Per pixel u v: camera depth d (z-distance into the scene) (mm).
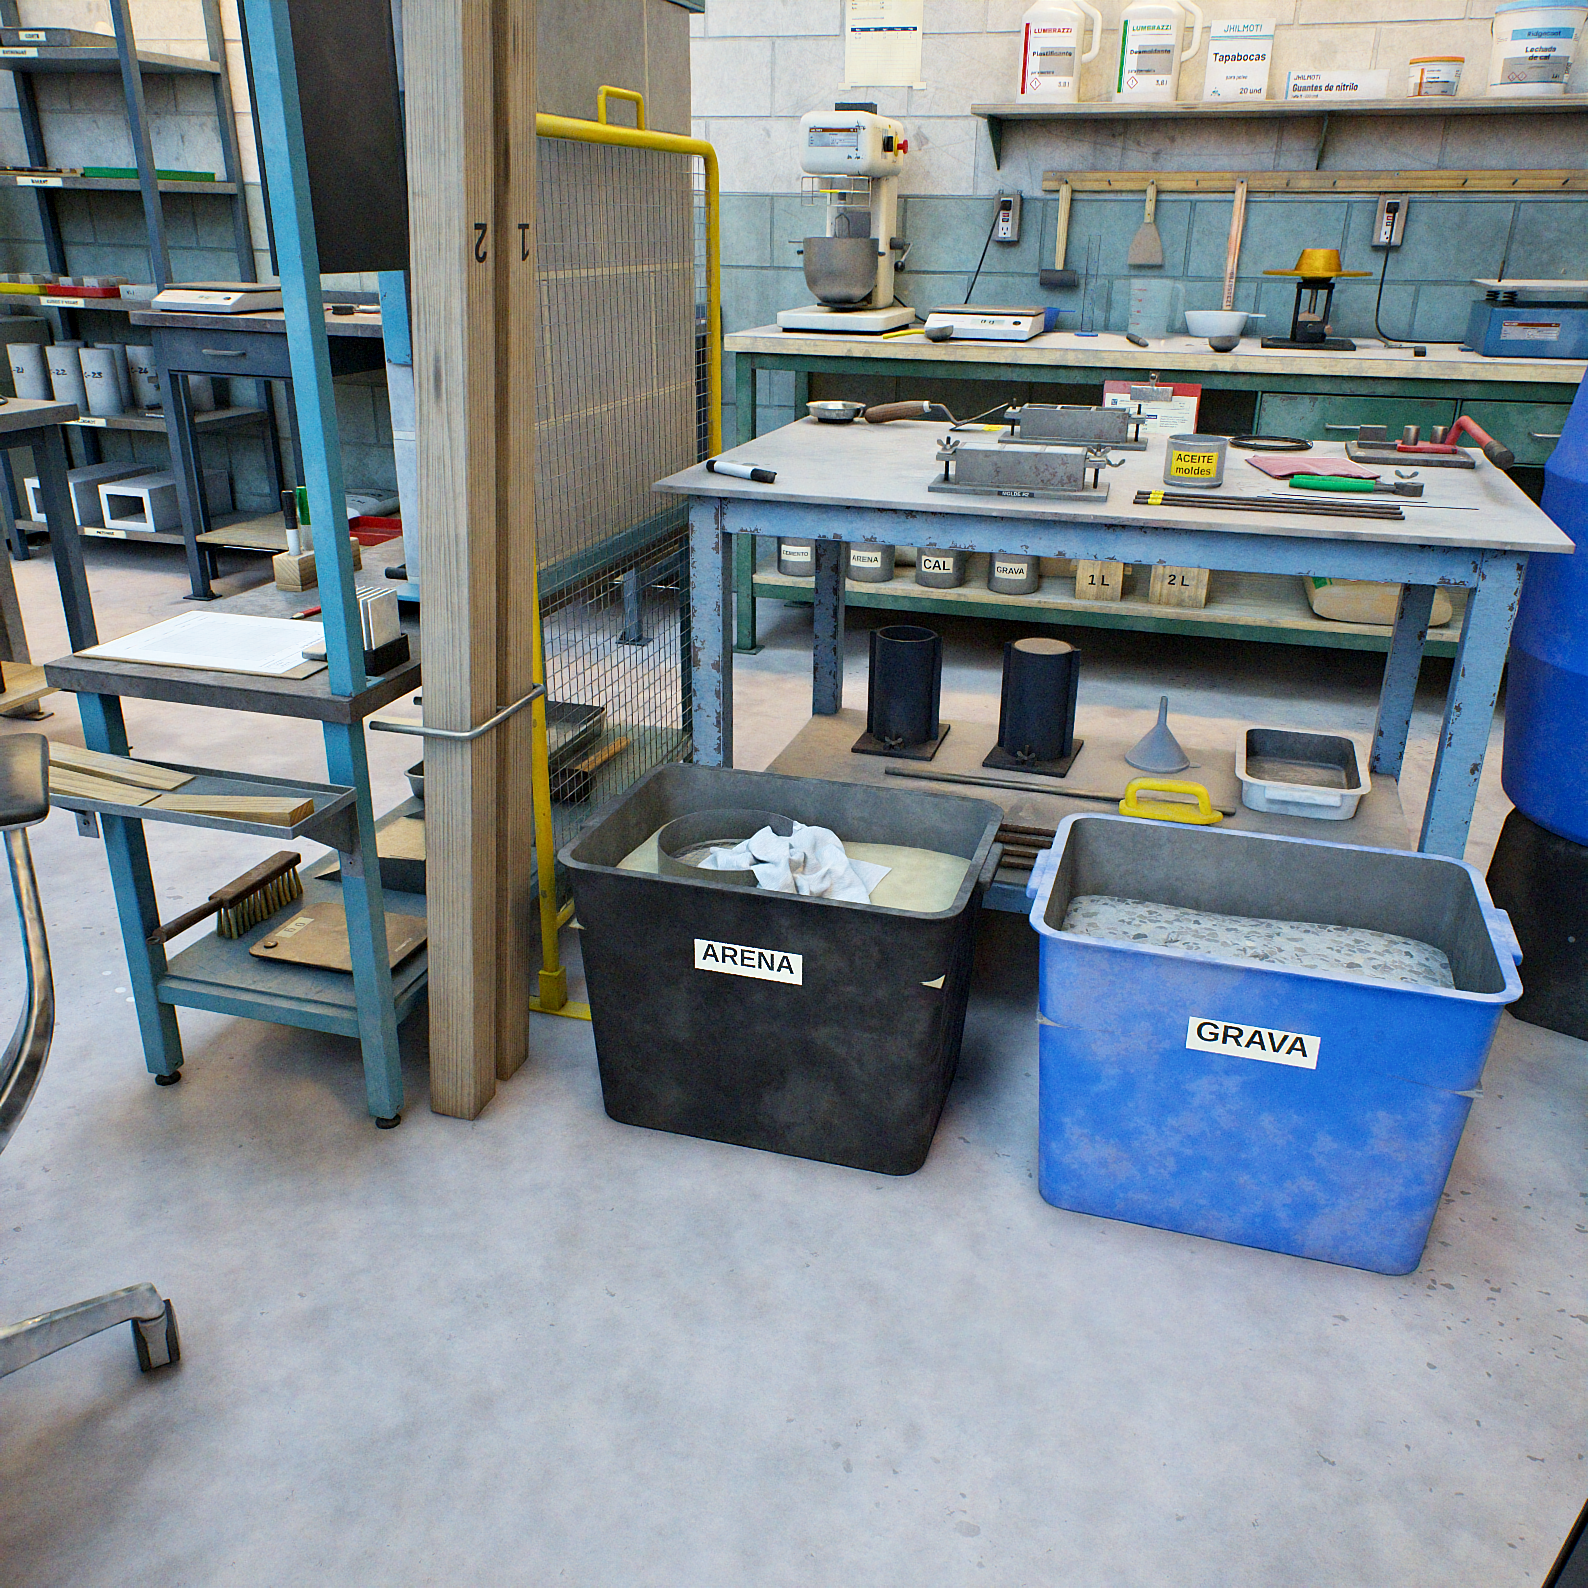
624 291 2139
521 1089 2002
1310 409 3381
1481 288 3746
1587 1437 1468
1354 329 3862
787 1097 1825
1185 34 3728
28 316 4977
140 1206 1762
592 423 2201
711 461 2084
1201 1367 1541
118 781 1713
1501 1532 1361
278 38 1407
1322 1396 1508
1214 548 1845
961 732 2722
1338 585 3574
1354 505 1893
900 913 1649
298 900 2163
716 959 1762
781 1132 1852
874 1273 1666
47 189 4798
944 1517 1359
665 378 2461
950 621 4366
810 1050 1782
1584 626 2003
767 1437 1443
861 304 3853
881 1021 1732
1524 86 3387
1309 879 1870
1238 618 3614
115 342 4821
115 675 1733
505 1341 1559
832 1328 1583
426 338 1536
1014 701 2541
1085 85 3833
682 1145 1887
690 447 2615
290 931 2031
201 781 1728
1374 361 3282
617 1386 1502
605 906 1778
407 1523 1346
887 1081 1768
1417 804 3042
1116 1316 1609
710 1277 1655
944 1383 1512
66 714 3435
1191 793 2263
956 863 1973
